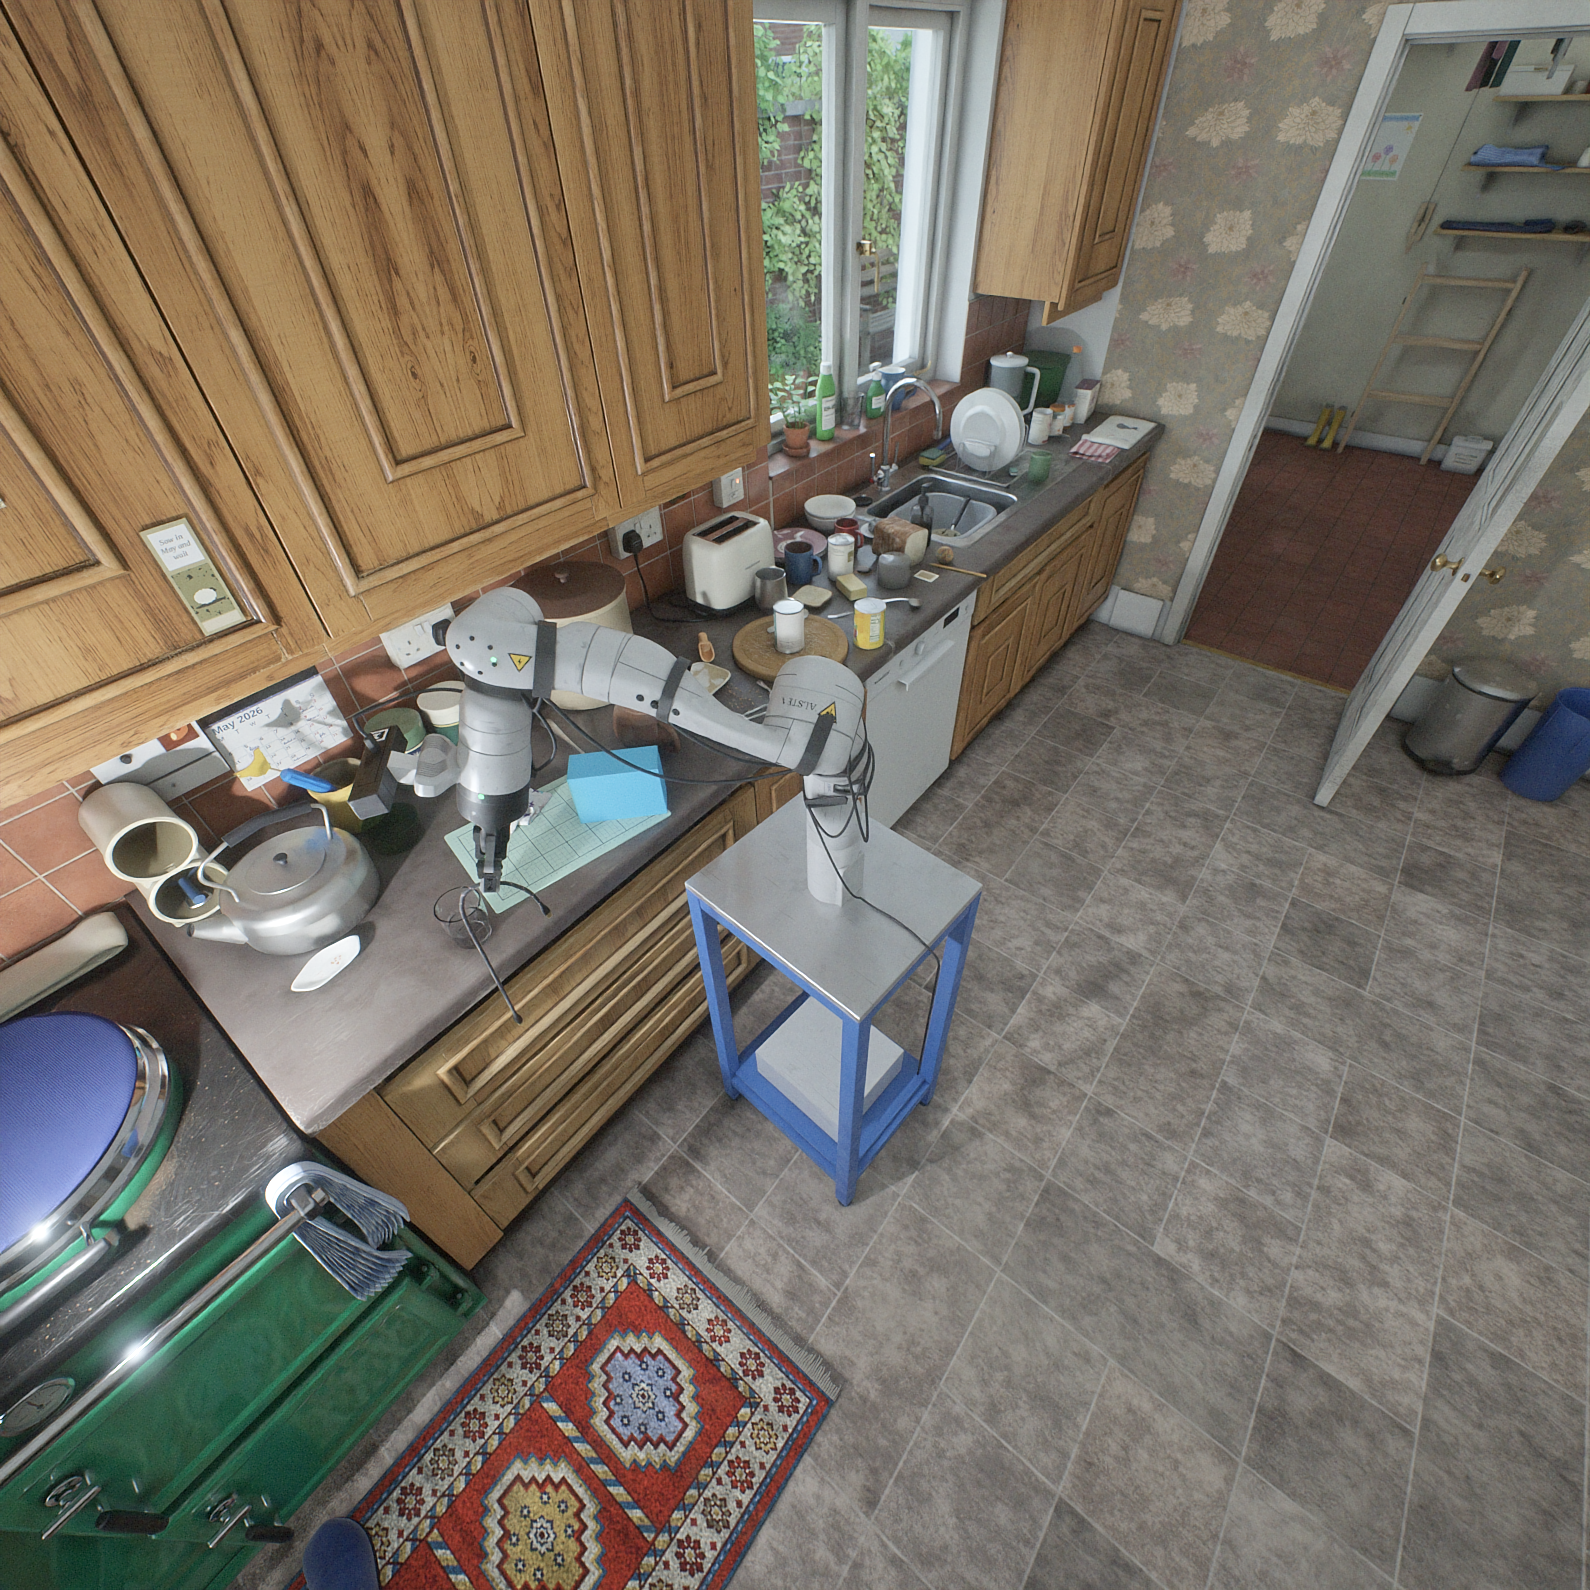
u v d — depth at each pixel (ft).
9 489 2.559
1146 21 7.205
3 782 2.863
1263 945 7.441
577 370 4.031
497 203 3.387
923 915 4.267
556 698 5.512
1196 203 8.443
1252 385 8.996
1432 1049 6.613
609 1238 5.656
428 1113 4.138
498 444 3.853
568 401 4.056
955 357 9.288
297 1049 3.627
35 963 3.979
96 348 2.580
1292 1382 4.956
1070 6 6.952
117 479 2.764
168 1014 3.838
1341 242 15.580
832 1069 5.751
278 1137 3.369
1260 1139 6.089
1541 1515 4.475
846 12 6.331
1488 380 15.347
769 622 6.297
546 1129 5.167
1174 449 9.935
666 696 2.293
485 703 2.394
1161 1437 4.771
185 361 2.806
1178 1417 4.840
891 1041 5.908
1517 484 6.261
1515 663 8.923
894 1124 5.805
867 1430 4.829
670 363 4.492
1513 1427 4.767
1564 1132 6.074
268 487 3.143
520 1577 4.372
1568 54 12.655
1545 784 8.652
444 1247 4.789
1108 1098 6.362
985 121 7.764
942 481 8.679
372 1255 3.914
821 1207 5.795
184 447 2.875
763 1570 4.383
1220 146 8.066
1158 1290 5.348
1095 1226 5.656
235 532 3.117
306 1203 3.225
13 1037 3.438
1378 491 15.364
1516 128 13.406
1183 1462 4.682
